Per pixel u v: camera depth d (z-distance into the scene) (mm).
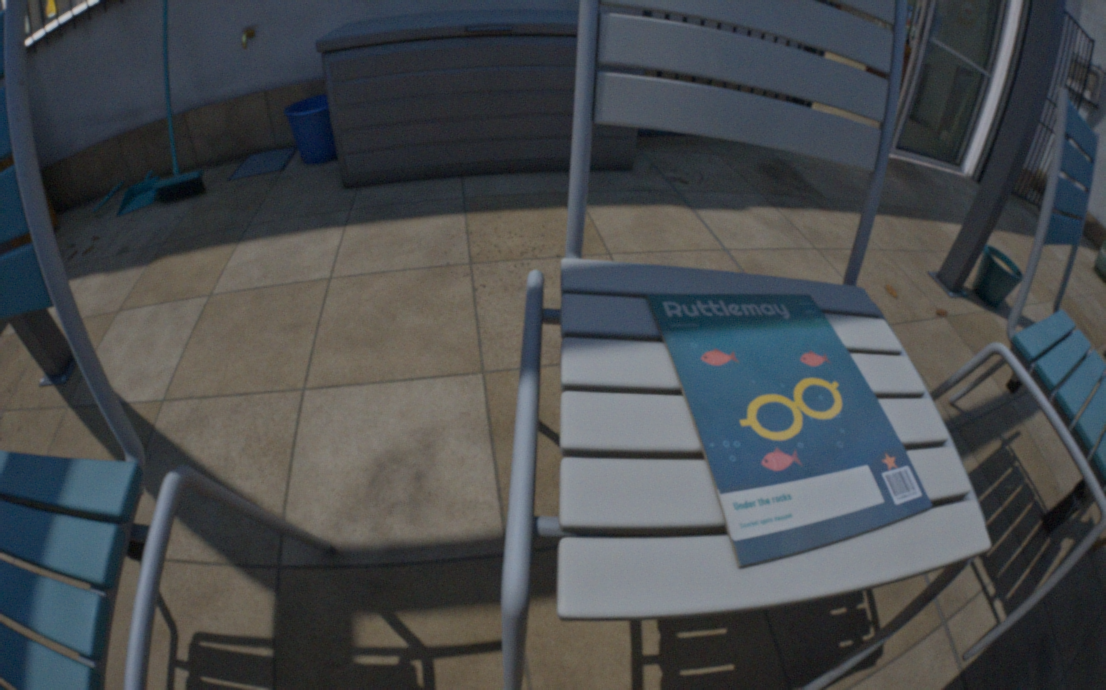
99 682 170
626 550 281
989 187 1022
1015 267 1190
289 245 1337
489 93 1455
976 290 1319
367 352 1018
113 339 1018
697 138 2125
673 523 295
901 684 472
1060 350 434
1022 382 429
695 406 361
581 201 486
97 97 1442
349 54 1261
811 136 427
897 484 298
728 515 292
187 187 1604
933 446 340
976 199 1096
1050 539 576
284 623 587
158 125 1682
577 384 386
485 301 1152
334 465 808
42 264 206
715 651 580
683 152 1956
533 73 1422
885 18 336
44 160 1511
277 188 1647
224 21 1458
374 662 563
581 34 395
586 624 624
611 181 1672
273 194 1609
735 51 390
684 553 278
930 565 247
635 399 372
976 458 791
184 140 1788
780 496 300
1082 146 323
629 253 1324
